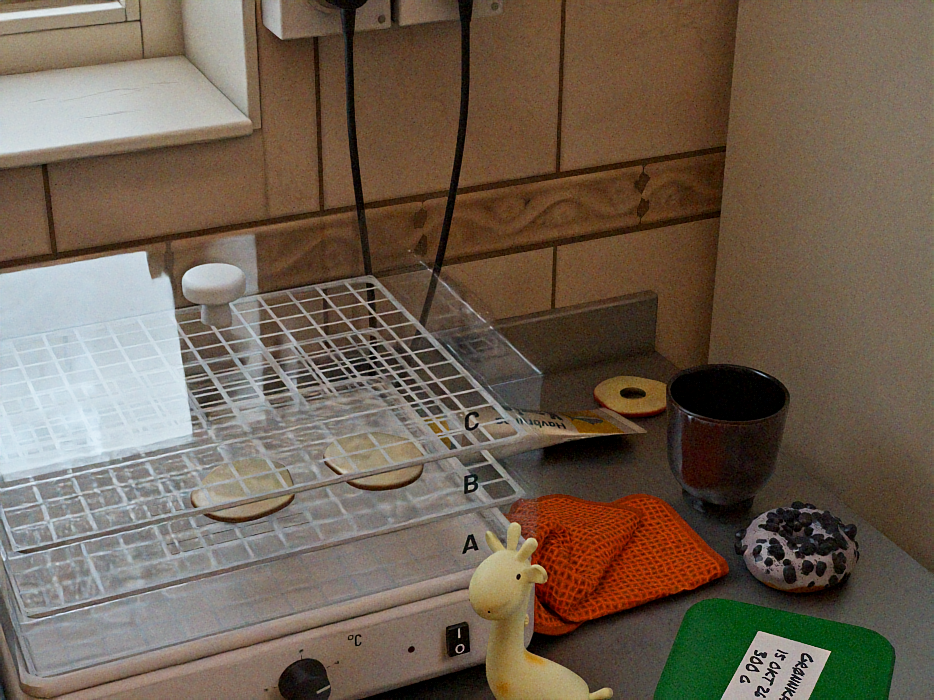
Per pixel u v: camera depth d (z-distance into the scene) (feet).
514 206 4.319
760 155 4.252
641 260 4.576
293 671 3.059
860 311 3.978
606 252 4.511
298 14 3.669
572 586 3.446
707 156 4.524
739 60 4.259
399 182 4.136
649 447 4.171
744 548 3.630
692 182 4.536
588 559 3.570
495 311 4.435
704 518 3.871
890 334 3.885
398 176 4.128
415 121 4.082
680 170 4.508
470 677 3.324
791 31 4.025
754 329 4.435
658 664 3.368
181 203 3.902
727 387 3.957
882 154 3.786
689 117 4.437
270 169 3.965
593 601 3.506
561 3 4.122
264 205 4.000
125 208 3.846
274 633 3.031
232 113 3.871
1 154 3.609
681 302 4.705
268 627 3.021
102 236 3.851
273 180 3.981
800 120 4.059
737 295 4.483
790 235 4.193
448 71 4.062
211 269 3.169
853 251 3.959
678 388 3.898
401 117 4.060
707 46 4.364
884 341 3.912
